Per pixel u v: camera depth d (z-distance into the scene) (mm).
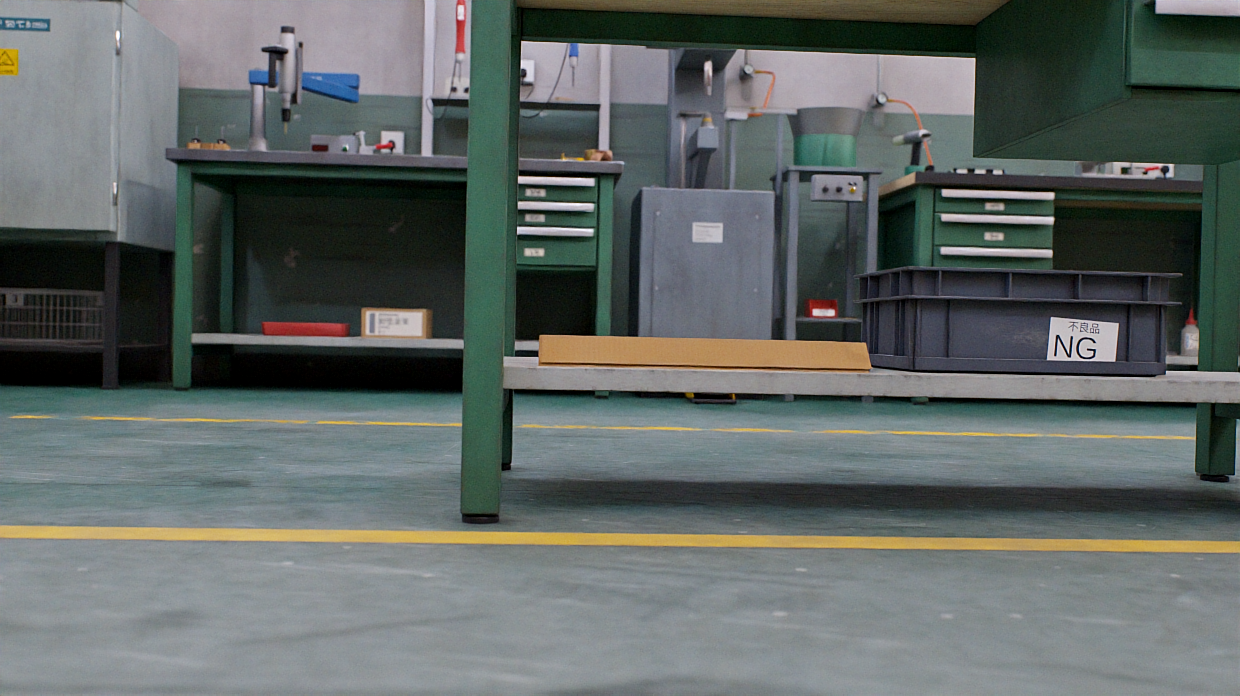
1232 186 2194
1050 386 1637
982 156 2142
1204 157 2095
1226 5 1557
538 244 4343
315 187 4889
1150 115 1718
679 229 4496
